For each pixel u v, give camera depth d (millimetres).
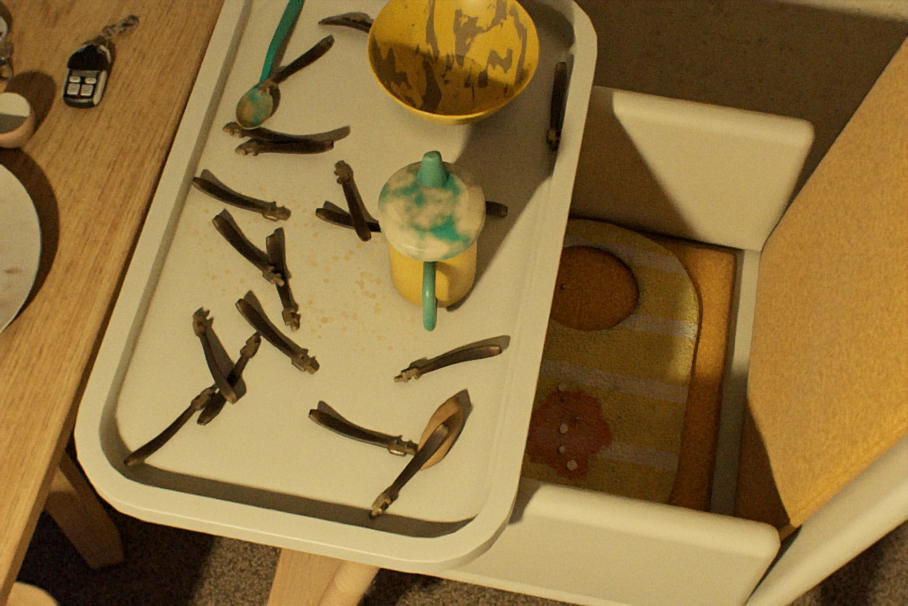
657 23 1398
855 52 1372
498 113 1049
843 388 860
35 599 1171
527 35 1029
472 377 943
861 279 877
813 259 1009
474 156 1030
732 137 1070
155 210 985
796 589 945
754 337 1126
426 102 1045
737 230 1182
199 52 1091
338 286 977
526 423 907
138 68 1083
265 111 1046
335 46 1080
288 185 1017
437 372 944
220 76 1049
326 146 1015
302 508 897
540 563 1007
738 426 1134
